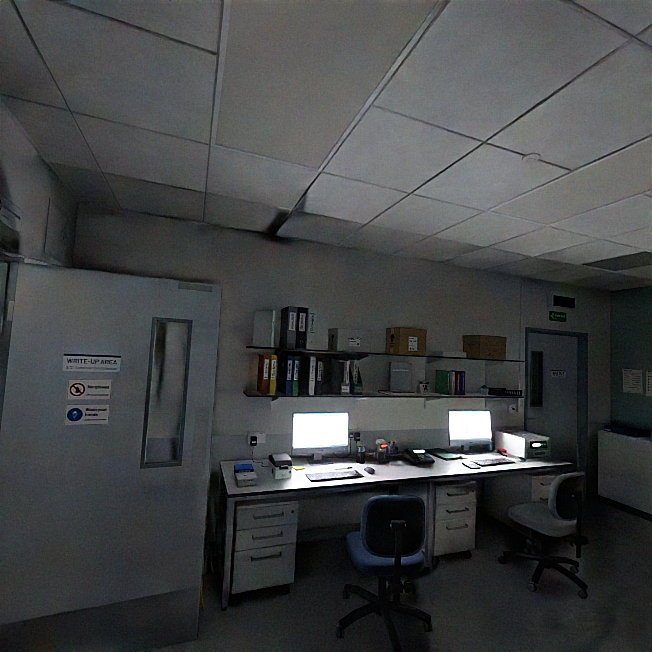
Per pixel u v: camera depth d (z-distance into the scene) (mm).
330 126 1607
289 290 3193
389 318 3548
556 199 2208
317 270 3297
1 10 1117
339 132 1648
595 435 4547
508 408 4029
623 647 2141
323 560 2872
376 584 2606
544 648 2102
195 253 2922
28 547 1757
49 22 1151
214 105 1501
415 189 2183
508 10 1034
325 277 3322
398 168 1934
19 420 1763
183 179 2190
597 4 1006
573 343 4606
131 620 1912
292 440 2941
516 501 3390
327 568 2768
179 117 1596
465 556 3003
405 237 3048
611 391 4679
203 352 2110
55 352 1831
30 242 1948
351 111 1501
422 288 3704
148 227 2806
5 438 1739
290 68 1289
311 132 1658
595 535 3535
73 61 1307
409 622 2251
